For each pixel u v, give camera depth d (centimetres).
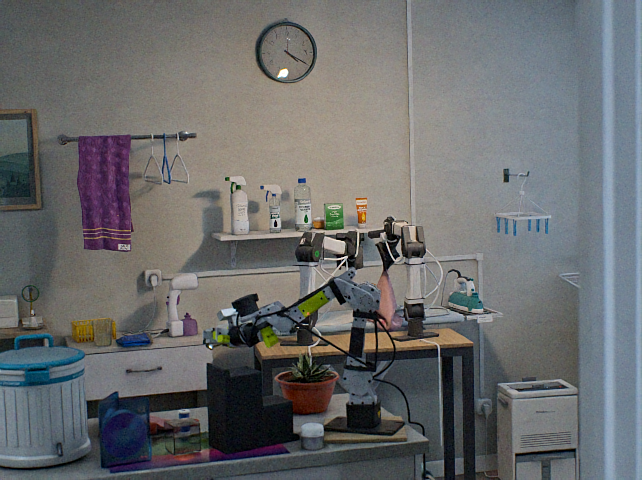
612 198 124.8
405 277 549.5
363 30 532.4
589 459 133.6
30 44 490.4
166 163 473.8
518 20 554.3
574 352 579.5
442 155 549.3
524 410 525.5
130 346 475.1
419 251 460.5
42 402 287.7
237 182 502.9
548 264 570.8
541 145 563.8
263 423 301.5
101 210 477.5
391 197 543.8
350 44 531.2
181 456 295.8
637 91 119.3
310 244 456.0
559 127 565.7
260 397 300.3
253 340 314.0
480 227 558.4
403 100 541.1
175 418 336.4
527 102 559.6
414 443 304.0
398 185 544.2
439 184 550.2
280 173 527.2
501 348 567.5
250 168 522.9
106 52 499.8
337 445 302.4
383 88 537.7
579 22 130.1
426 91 544.0
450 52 545.7
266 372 439.5
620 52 121.9
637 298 121.5
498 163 558.1
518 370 571.3
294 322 306.2
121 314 512.0
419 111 543.9
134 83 504.5
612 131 124.1
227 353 527.6
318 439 298.6
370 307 308.4
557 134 565.8
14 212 494.8
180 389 483.7
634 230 121.2
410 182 544.8
